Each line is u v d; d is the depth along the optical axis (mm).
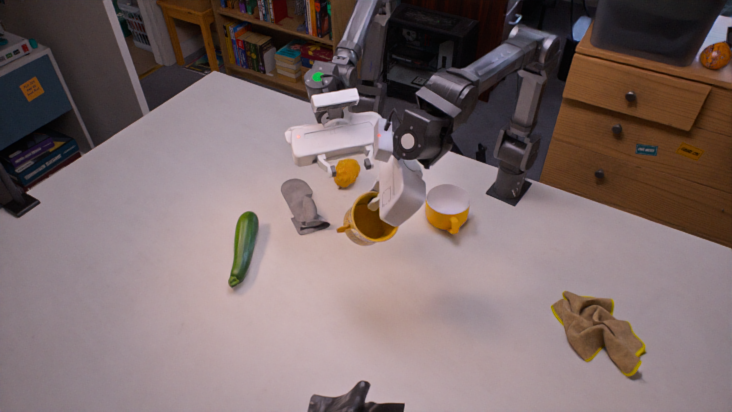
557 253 1191
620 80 1680
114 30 2000
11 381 985
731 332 1042
